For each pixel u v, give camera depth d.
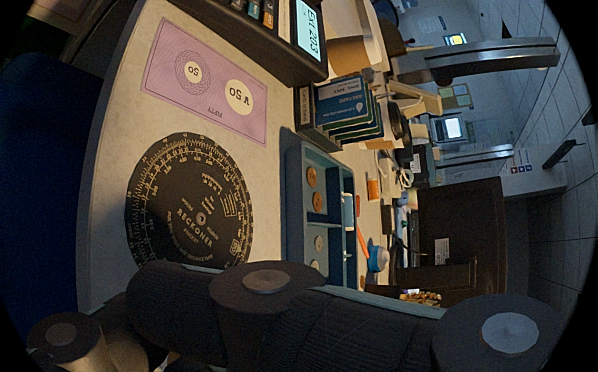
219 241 0.217
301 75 0.313
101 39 0.408
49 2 0.315
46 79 0.289
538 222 3.344
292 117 0.347
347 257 0.419
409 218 1.011
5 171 0.227
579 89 1.404
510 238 4.167
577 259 1.727
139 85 0.167
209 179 0.216
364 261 0.524
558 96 1.983
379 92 0.785
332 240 0.379
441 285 0.627
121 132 0.154
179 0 0.180
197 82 0.216
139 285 0.051
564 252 2.155
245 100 0.269
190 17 0.211
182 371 0.059
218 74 0.238
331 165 0.388
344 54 0.381
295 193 0.301
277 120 0.316
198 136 0.212
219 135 0.234
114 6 0.337
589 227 1.490
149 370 0.056
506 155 1.711
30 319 0.221
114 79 0.150
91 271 0.124
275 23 0.248
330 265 0.374
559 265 2.282
